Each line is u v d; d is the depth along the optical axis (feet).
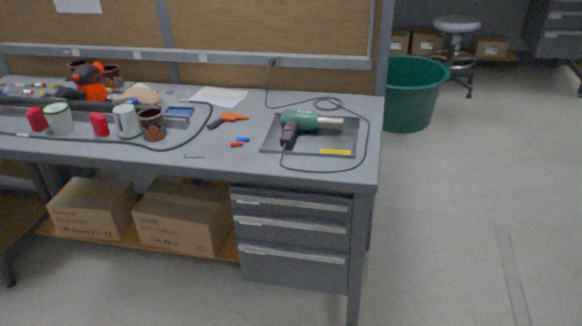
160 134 4.935
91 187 7.257
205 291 6.839
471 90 11.768
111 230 6.991
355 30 5.307
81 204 6.890
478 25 11.082
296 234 4.906
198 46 5.890
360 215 4.520
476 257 7.191
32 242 7.920
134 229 7.324
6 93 5.936
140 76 6.375
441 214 8.091
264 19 5.474
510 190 8.586
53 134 5.191
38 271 7.329
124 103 5.144
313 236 4.866
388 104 10.105
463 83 11.910
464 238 7.560
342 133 4.910
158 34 5.916
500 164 9.319
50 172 7.637
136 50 5.965
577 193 8.427
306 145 4.732
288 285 5.465
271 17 5.440
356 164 4.420
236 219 4.854
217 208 6.569
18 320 6.536
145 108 5.134
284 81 5.915
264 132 5.026
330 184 4.244
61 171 8.883
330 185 4.252
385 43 5.291
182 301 6.699
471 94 11.874
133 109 4.927
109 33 6.071
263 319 6.373
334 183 4.227
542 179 8.832
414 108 10.033
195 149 4.782
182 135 5.046
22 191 9.221
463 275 6.894
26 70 6.769
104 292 6.905
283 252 5.003
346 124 5.075
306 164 4.456
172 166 4.561
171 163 4.573
